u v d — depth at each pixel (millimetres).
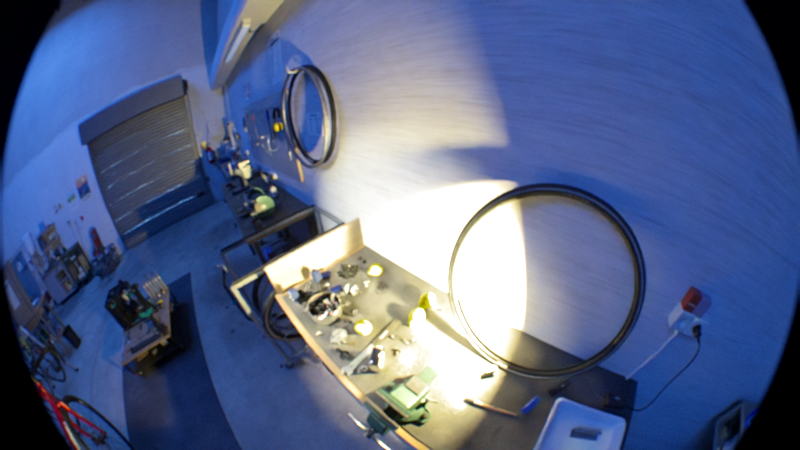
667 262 353
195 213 3952
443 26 565
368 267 1268
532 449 411
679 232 310
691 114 200
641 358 445
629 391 437
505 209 713
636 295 394
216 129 3822
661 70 221
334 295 1019
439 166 829
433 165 846
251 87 2004
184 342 1408
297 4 947
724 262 179
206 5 2337
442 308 1002
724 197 168
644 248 408
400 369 755
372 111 939
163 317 1304
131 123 2183
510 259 771
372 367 712
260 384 1269
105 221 2091
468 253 901
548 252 654
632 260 417
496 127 621
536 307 757
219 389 1131
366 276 1207
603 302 548
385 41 729
